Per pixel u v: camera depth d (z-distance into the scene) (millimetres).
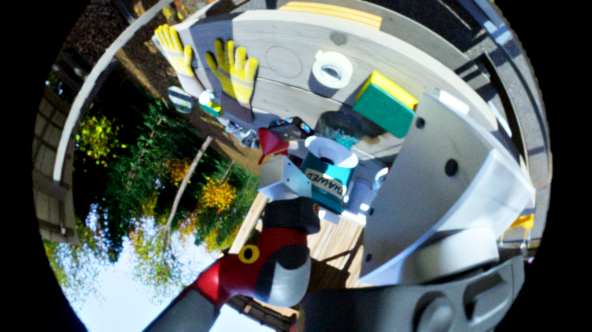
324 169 457
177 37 232
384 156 366
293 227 245
